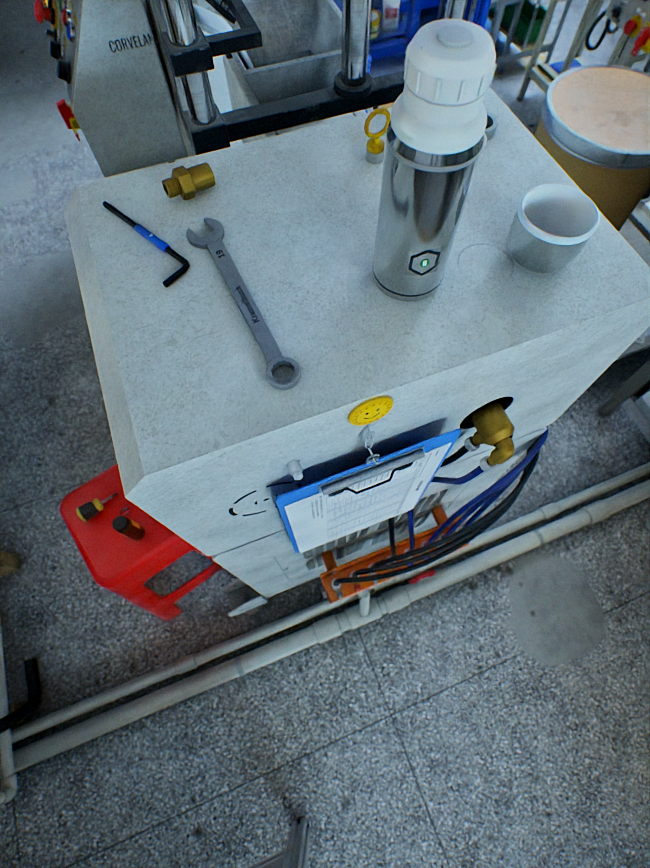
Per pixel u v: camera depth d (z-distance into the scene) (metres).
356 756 1.259
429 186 0.347
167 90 0.870
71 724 1.288
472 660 1.358
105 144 0.996
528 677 1.339
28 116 2.407
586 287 0.479
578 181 1.392
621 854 1.172
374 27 2.454
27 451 1.628
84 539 1.040
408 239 0.396
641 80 1.415
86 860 1.165
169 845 1.178
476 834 1.189
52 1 1.003
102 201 0.529
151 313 0.463
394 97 0.695
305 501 0.545
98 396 1.721
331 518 0.667
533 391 0.596
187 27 0.529
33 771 1.242
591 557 1.482
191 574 1.458
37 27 2.757
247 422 0.413
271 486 0.532
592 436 1.659
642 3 1.526
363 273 0.486
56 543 1.496
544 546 1.497
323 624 1.347
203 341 0.449
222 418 0.415
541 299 0.472
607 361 0.606
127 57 0.882
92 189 0.537
